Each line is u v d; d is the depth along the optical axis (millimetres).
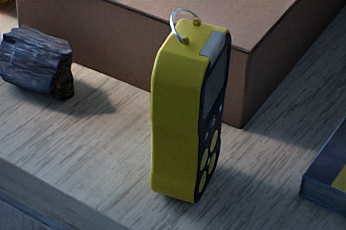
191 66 590
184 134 620
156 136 632
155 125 624
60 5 765
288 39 758
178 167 644
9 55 749
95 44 769
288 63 783
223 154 716
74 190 681
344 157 686
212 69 603
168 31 718
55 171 695
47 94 739
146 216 664
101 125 736
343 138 702
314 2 784
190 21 621
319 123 748
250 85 715
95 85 774
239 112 728
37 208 713
